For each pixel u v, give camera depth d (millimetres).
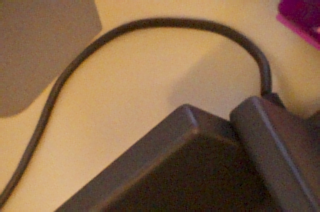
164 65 334
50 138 368
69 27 73
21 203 371
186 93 323
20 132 382
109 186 229
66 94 368
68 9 73
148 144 223
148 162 222
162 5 342
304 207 211
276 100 280
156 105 332
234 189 252
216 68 317
